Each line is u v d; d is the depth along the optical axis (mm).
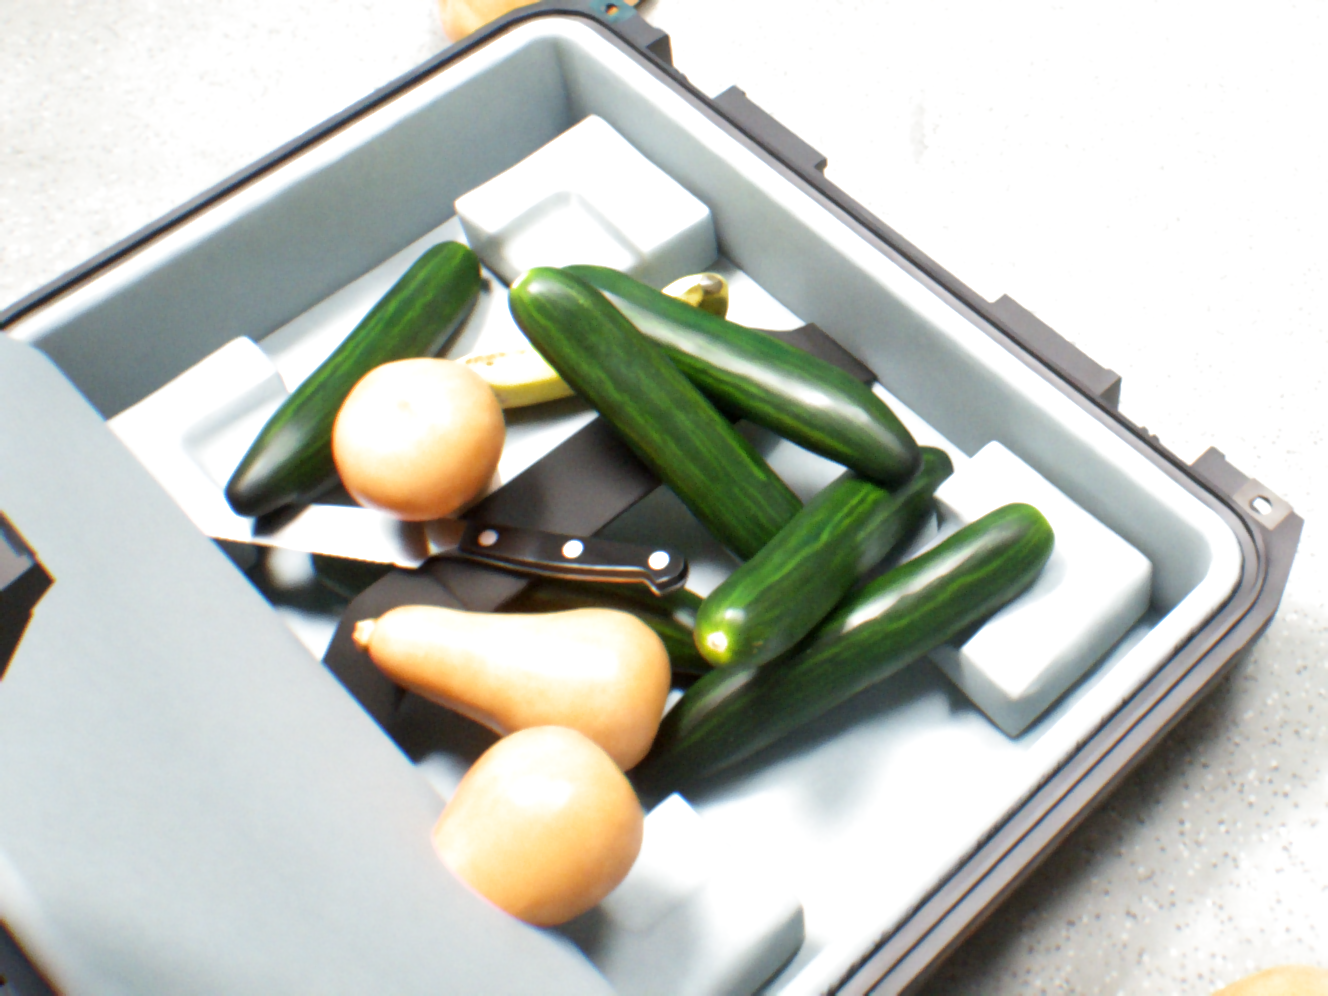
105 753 513
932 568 789
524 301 790
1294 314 989
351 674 796
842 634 781
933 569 789
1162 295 995
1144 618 856
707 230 956
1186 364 966
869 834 787
